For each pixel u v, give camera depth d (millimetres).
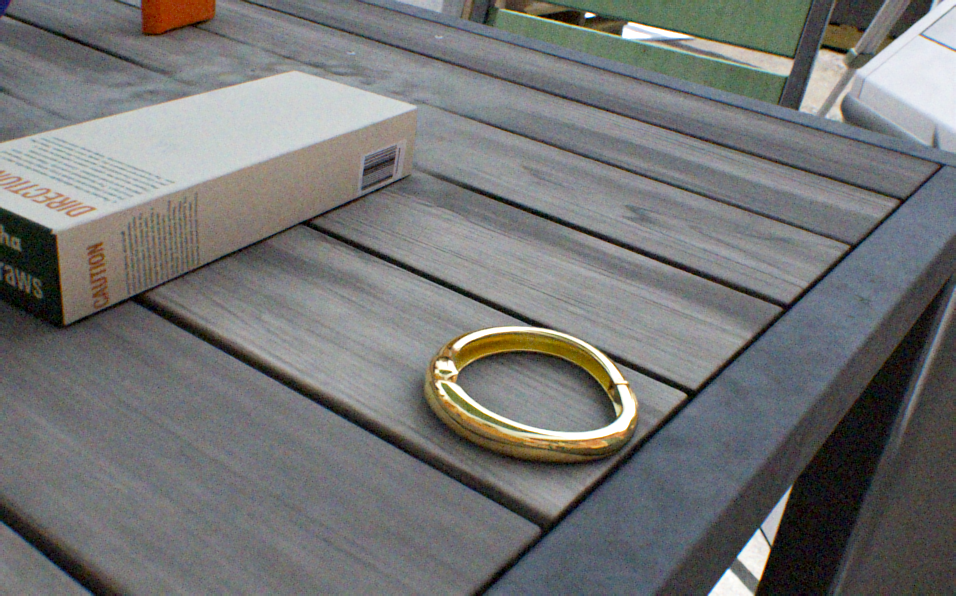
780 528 738
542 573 246
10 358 303
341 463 276
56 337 316
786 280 423
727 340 369
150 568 233
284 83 471
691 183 522
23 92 525
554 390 323
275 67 623
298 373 314
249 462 272
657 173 529
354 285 372
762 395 335
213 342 331
